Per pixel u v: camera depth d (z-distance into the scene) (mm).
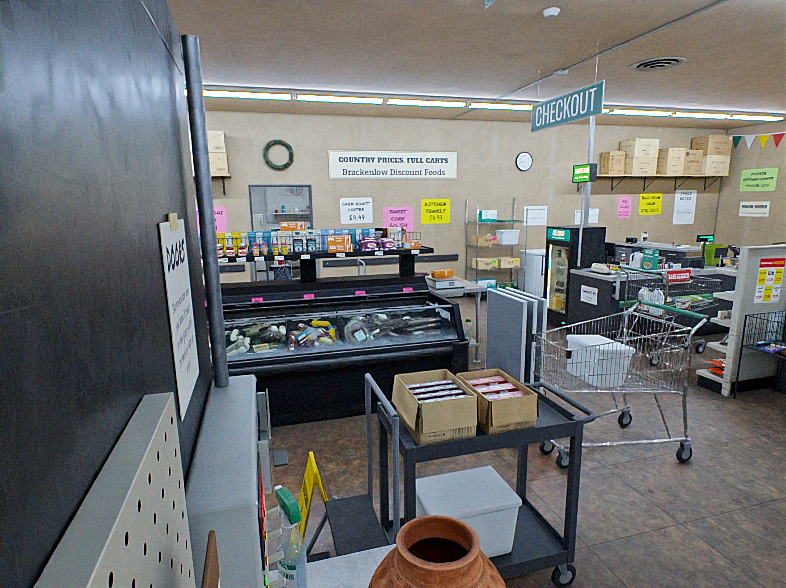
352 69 5089
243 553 455
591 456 3324
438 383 2087
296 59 4708
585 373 3144
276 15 3607
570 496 2075
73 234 235
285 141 7551
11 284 173
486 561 803
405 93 6241
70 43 250
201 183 665
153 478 274
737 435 3586
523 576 2270
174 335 469
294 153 7622
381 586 774
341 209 7998
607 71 5324
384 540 1815
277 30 3918
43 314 197
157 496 281
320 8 3491
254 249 4132
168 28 590
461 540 831
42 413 190
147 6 466
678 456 3202
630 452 3368
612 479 3046
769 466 3166
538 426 2043
